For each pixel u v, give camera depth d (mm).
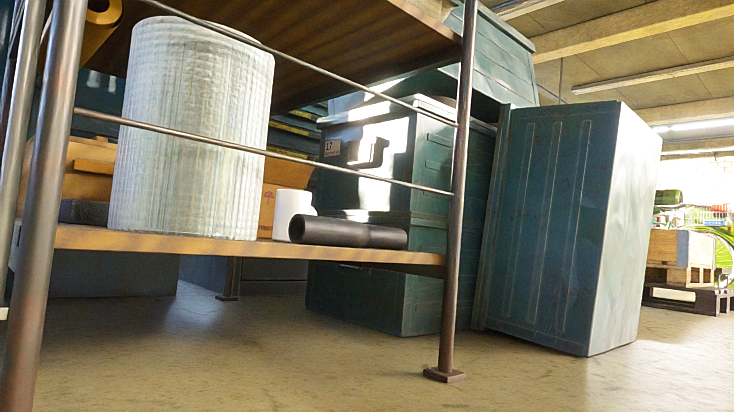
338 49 993
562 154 1247
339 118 1474
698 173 10350
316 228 682
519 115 1352
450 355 858
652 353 1277
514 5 5501
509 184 1352
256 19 885
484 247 1370
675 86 7632
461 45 912
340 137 1485
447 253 878
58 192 431
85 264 1381
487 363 1000
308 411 639
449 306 863
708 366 1168
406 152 1249
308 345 1023
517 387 840
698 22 5057
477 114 1559
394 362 941
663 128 9693
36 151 420
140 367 768
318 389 734
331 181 1494
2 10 1241
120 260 1448
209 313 1302
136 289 1481
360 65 1073
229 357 873
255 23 903
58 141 428
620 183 1201
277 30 926
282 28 915
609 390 872
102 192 975
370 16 835
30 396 417
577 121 1228
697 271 2821
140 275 1490
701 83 7417
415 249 1225
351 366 884
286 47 1006
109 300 1371
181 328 1083
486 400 752
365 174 715
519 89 1605
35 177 418
